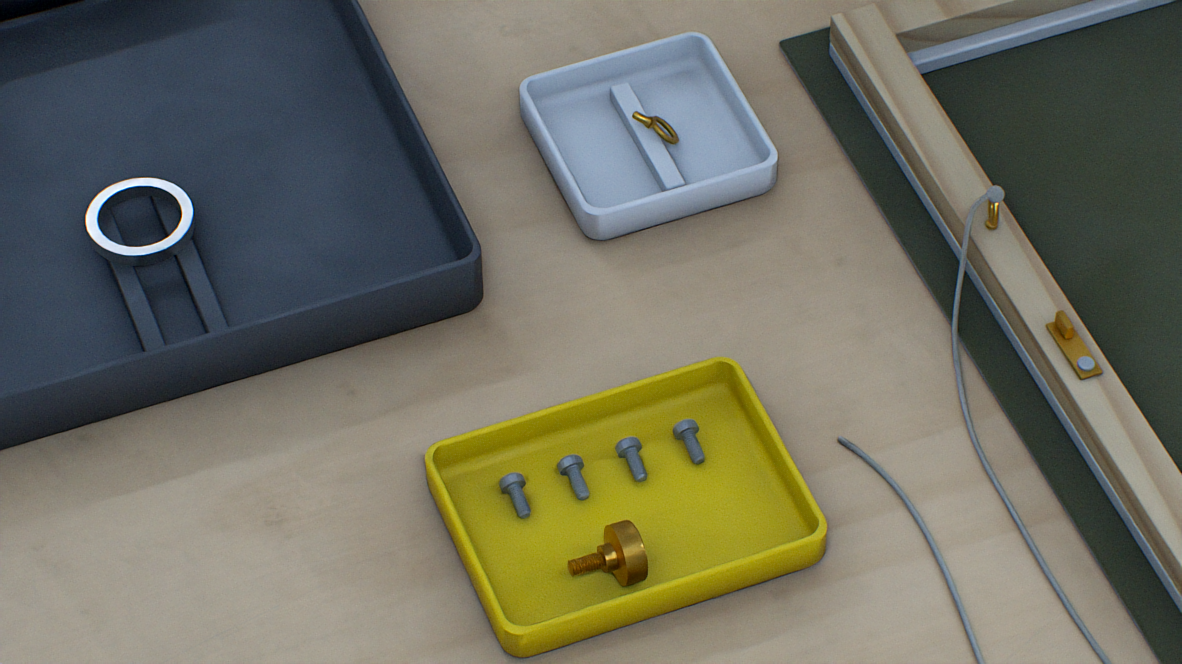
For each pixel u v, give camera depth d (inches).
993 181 48.99
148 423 46.33
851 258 48.22
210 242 48.41
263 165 49.44
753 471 45.47
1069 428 45.63
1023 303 46.27
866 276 47.98
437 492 44.74
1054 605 44.06
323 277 47.93
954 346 46.91
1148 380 46.41
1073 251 48.04
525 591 44.17
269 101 50.33
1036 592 44.20
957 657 43.52
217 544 44.91
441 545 44.85
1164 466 44.32
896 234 48.38
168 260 48.19
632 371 46.85
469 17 51.68
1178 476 44.20
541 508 45.09
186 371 46.13
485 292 47.87
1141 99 50.08
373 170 49.34
